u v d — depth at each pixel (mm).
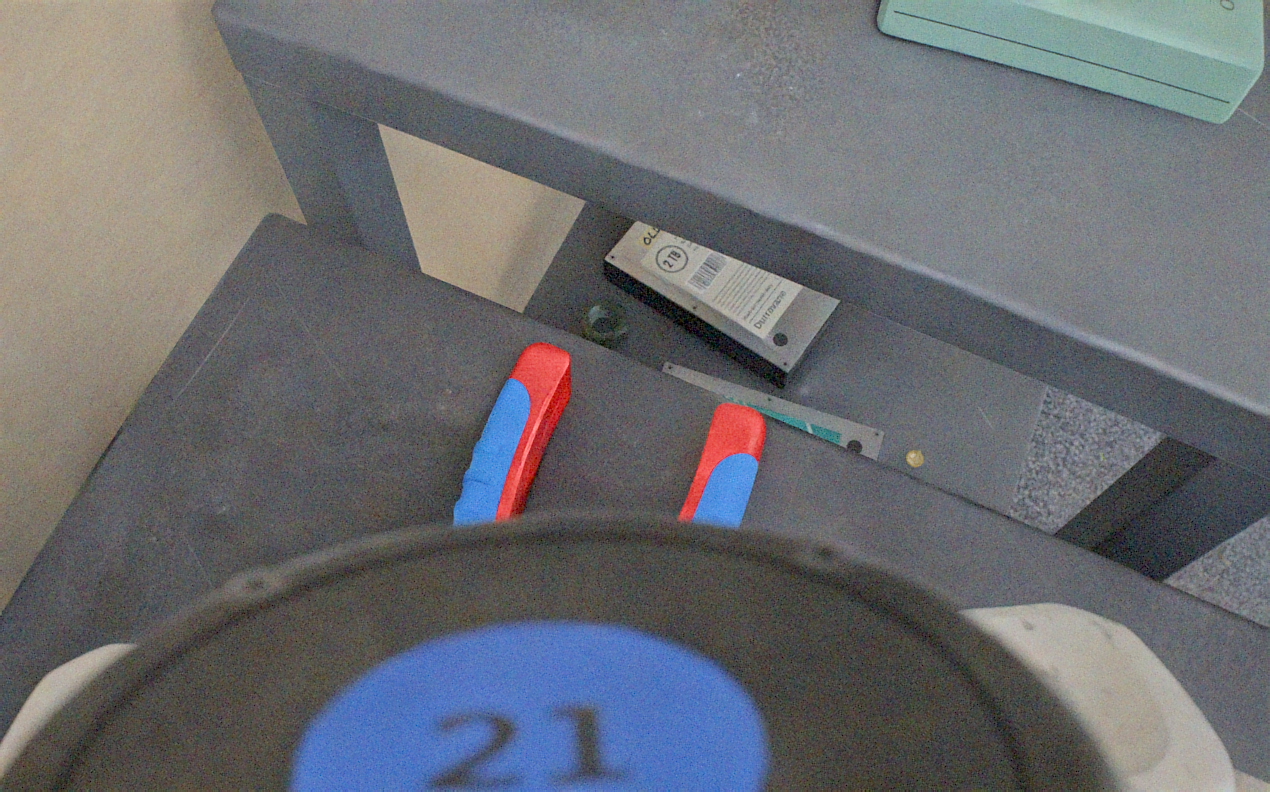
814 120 291
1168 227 278
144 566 260
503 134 303
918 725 54
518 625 65
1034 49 288
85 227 338
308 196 396
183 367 282
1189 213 279
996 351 287
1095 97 295
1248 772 238
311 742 54
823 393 711
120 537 263
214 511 266
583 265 751
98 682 61
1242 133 291
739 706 56
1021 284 271
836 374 716
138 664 62
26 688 248
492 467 249
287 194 447
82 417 375
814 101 294
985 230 277
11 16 273
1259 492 287
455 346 284
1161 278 271
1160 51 274
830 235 278
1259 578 1134
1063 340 269
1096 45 280
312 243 297
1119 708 163
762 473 269
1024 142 289
